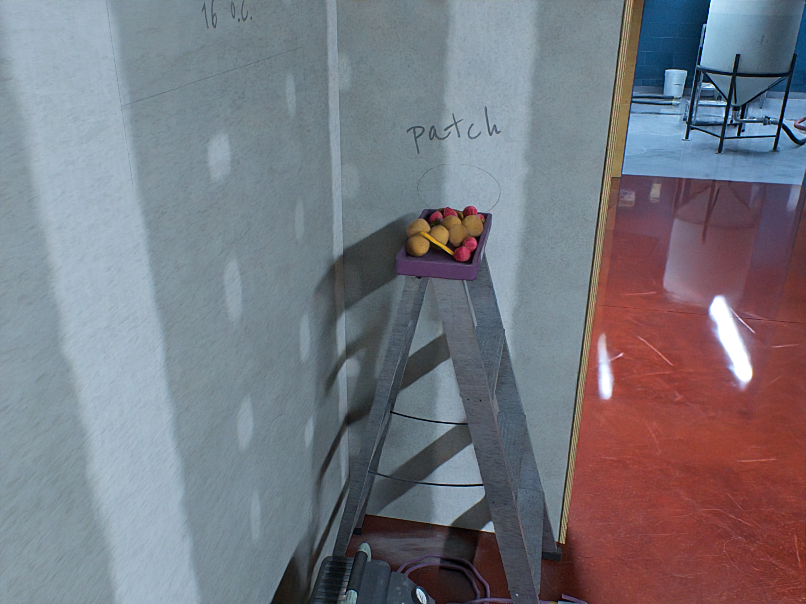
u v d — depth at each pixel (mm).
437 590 2399
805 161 7623
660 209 6101
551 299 2240
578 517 2720
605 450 3094
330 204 2131
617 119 1987
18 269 887
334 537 2539
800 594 2400
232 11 1391
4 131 844
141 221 1146
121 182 1083
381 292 2342
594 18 1903
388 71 2058
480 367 1796
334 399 2372
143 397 1201
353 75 2081
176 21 1194
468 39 1983
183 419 1347
